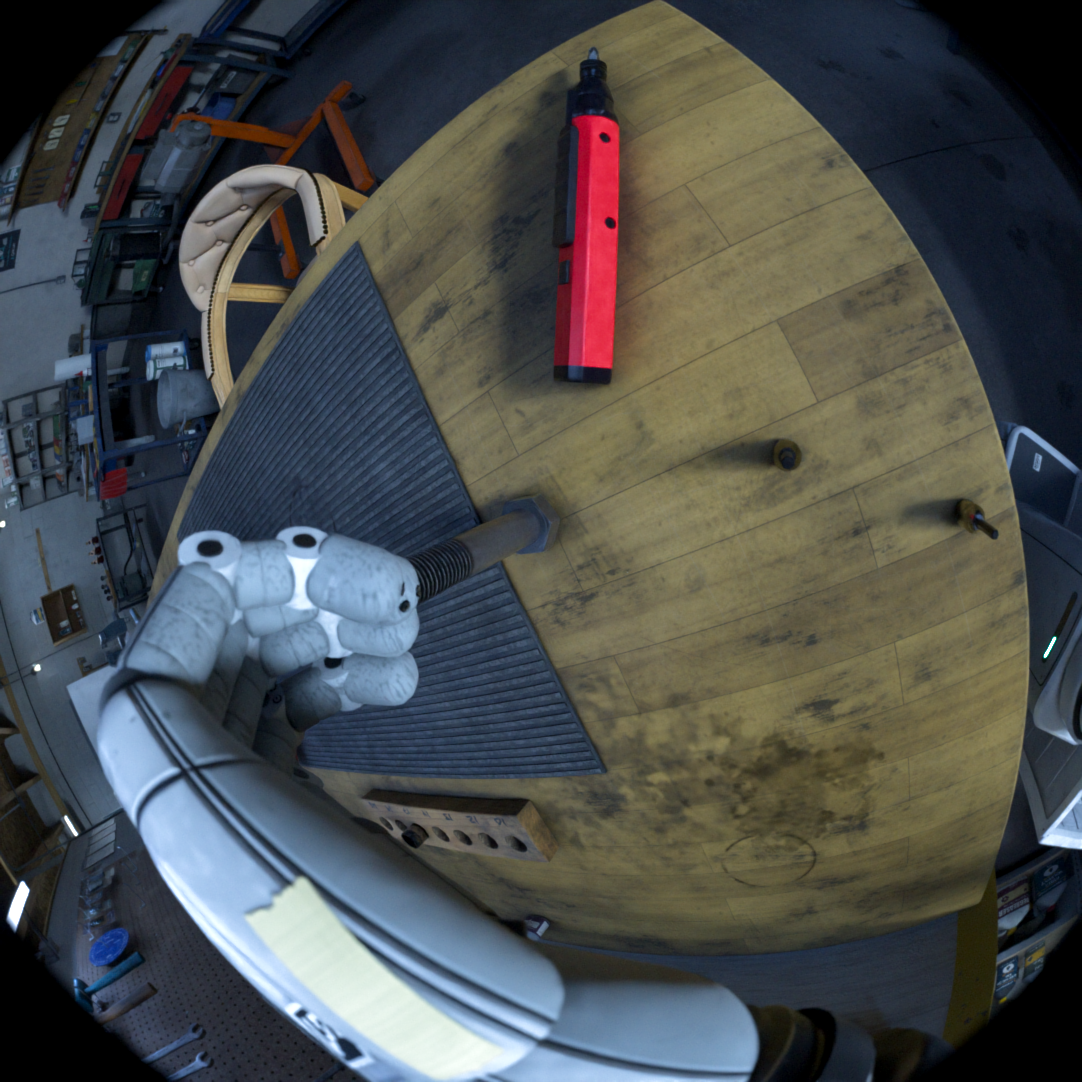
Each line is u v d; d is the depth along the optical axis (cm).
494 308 24.5
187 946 42.1
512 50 88.7
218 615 7.6
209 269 73.1
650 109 16.6
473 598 30.4
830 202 14.5
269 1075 14.2
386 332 28.3
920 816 18.8
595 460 24.3
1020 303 52.1
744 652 23.0
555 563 27.1
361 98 114.8
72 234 134.6
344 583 10.0
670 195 18.2
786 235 16.3
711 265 18.6
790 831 23.9
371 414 30.7
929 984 11.5
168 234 88.3
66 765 267.6
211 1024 21.0
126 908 52.0
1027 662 14.1
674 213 18.4
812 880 23.7
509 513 24.9
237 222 65.2
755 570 21.7
